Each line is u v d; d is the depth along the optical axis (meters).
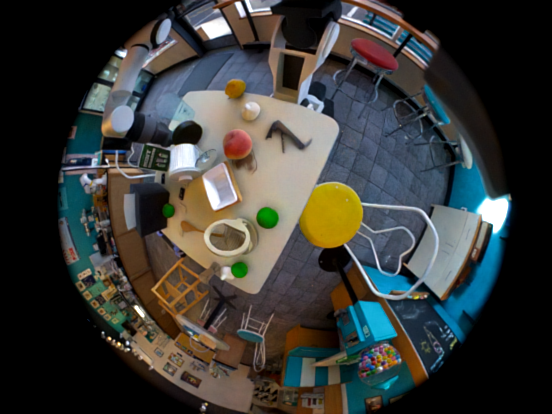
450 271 0.330
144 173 1.283
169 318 2.218
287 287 1.258
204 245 0.396
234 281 0.409
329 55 0.690
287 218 0.342
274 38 0.139
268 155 0.319
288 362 0.848
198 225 0.384
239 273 0.336
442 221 0.639
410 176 0.894
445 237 0.545
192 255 0.417
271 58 0.203
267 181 0.331
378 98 0.788
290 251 1.173
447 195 0.772
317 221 0.628
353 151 0.951
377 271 0.956
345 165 0.983
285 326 1.438
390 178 0.939
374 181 0.970
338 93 0.852
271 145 0.314
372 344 0.219
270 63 0.220
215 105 0.305
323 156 0.304
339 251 1.083
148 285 1.554
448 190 0.757
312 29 0.093
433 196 0.863
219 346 0.701
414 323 0.250
